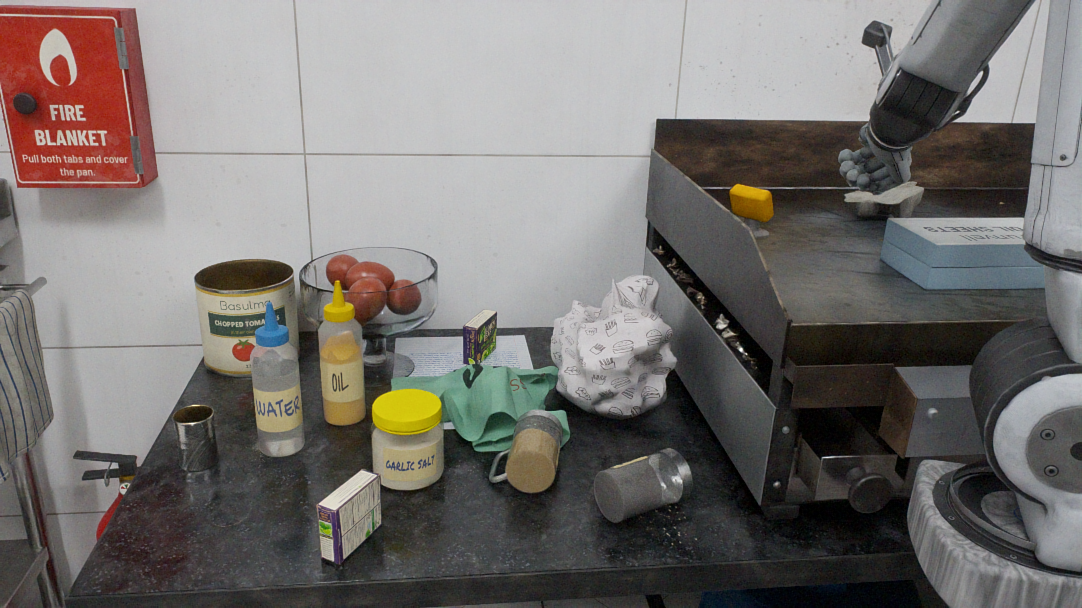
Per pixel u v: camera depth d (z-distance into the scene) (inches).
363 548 38.50
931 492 28.28
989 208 57.30
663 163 55.70
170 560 37.32
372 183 57.79
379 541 39.00
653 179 58.23
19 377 49.83
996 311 39.10
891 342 37.75
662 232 56.18
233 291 51.80
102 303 58.68
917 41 32.66
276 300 53.40
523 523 40.62
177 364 61.00
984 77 33.28
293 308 55.31
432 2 53.93
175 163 55.75
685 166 59.37
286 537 39.07
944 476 29.10
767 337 38.93
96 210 56.28
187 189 56.47
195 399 51.10
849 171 42.88
